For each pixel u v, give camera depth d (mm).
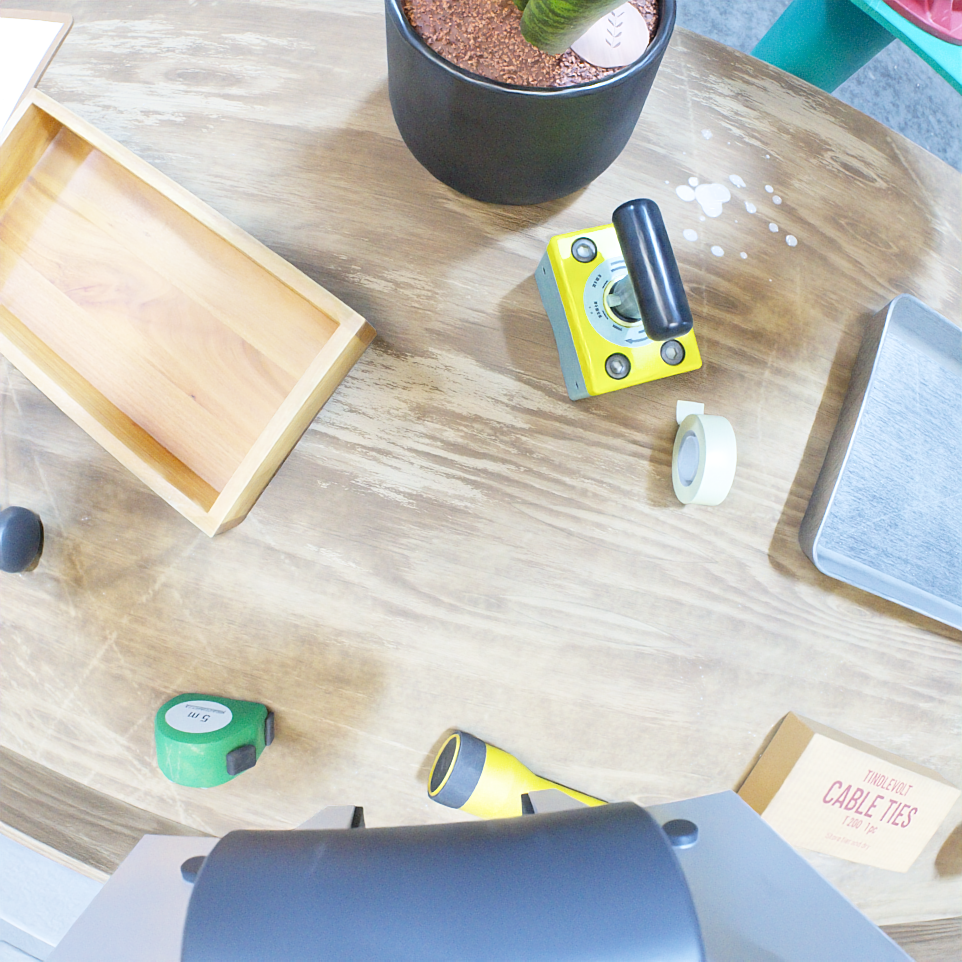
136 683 381
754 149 351
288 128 339
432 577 379
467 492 373
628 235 239
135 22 319
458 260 355
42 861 314
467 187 310
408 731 392
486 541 378
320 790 396
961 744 419
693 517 381
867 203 358
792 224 359
